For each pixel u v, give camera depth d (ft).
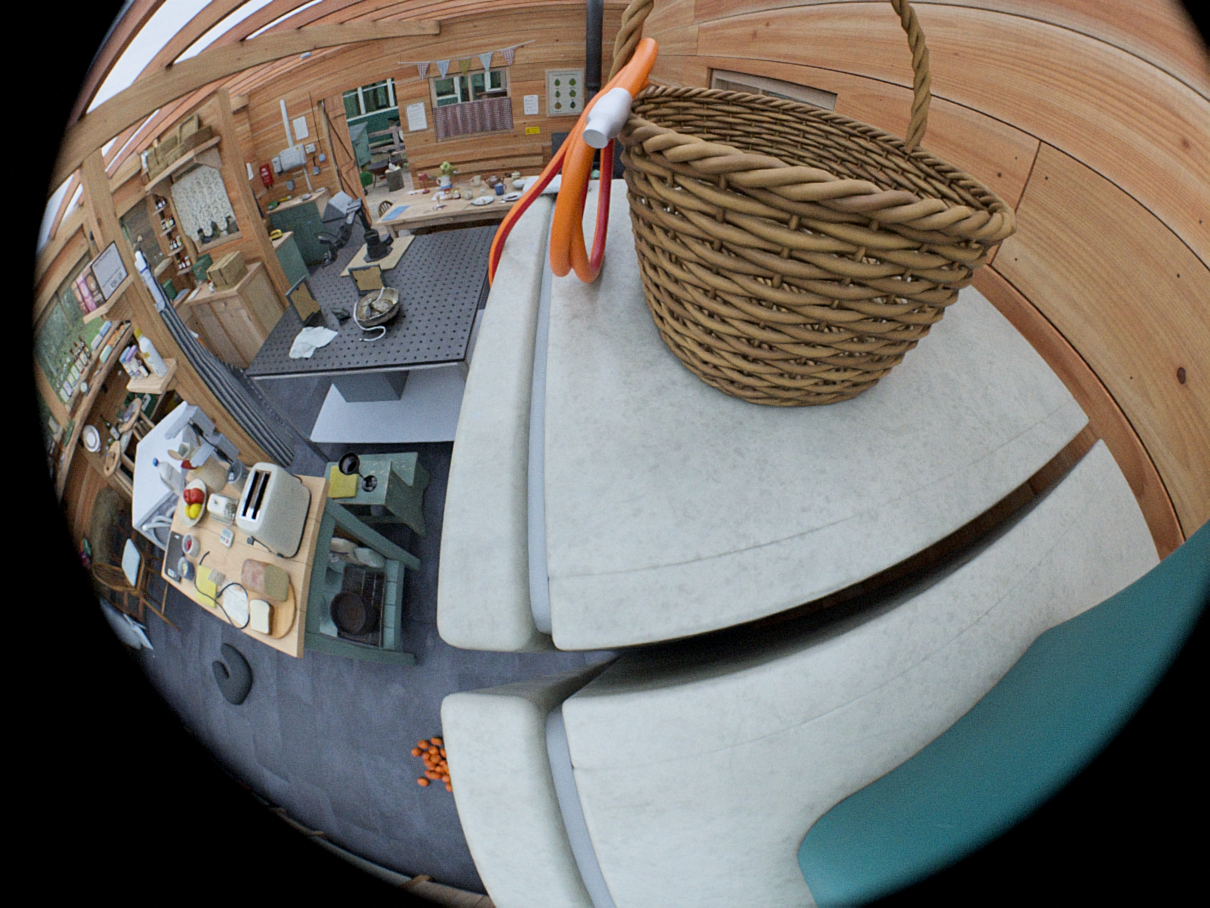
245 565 1.533
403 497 4.700
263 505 1.945
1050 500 0.532
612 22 9.522
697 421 0.759
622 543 0.555
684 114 1.311
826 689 0.348
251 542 1.681
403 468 5.211
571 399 0.784
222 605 1.229
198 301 5.005
